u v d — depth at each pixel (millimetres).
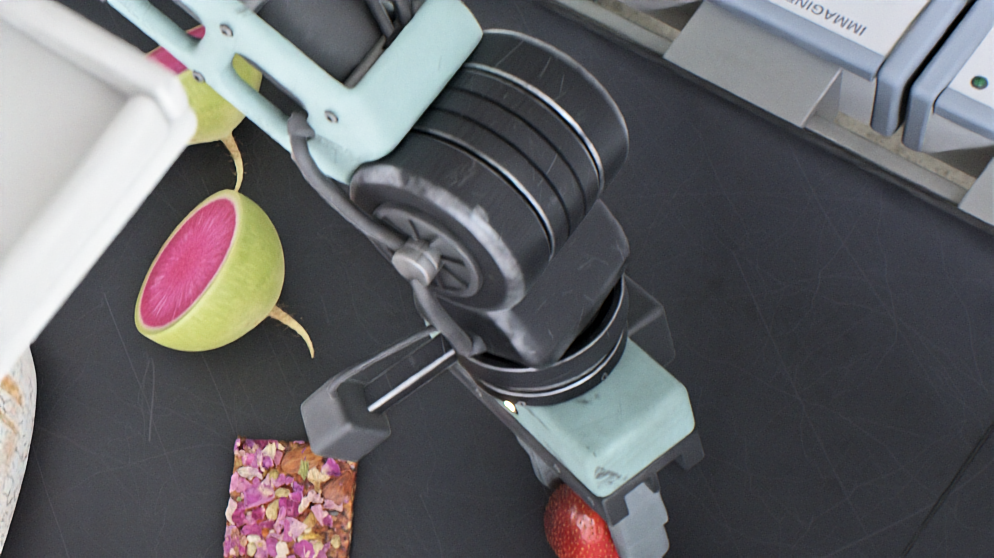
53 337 1012
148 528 958
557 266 726
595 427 751
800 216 925
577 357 738
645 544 841
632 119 968
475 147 673
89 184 353
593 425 752
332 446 774
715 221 935
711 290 923
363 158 691
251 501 940
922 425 872
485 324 727
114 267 1017
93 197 354
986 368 874
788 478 880
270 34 677
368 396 777
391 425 942
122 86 365
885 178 925
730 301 918
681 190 946
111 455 978
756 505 880
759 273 919
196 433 969
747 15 1040
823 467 878
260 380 970
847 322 899
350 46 689
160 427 976
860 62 1009
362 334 964
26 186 370
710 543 879
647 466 765
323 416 776
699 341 915
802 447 884
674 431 757
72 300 1017
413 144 682
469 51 695
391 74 679
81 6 1084
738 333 911
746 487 884
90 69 370
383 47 685
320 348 968
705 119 957
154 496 963
